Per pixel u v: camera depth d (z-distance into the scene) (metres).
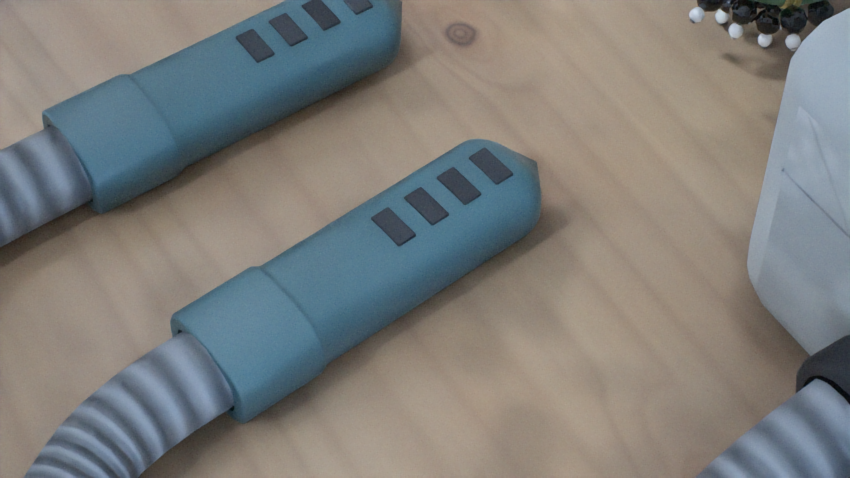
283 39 0.517
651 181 0.515
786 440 0.420
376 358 0.478
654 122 0.528
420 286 0.475
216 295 0.463
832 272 0.431
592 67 0.541
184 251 0.500
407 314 0.487
